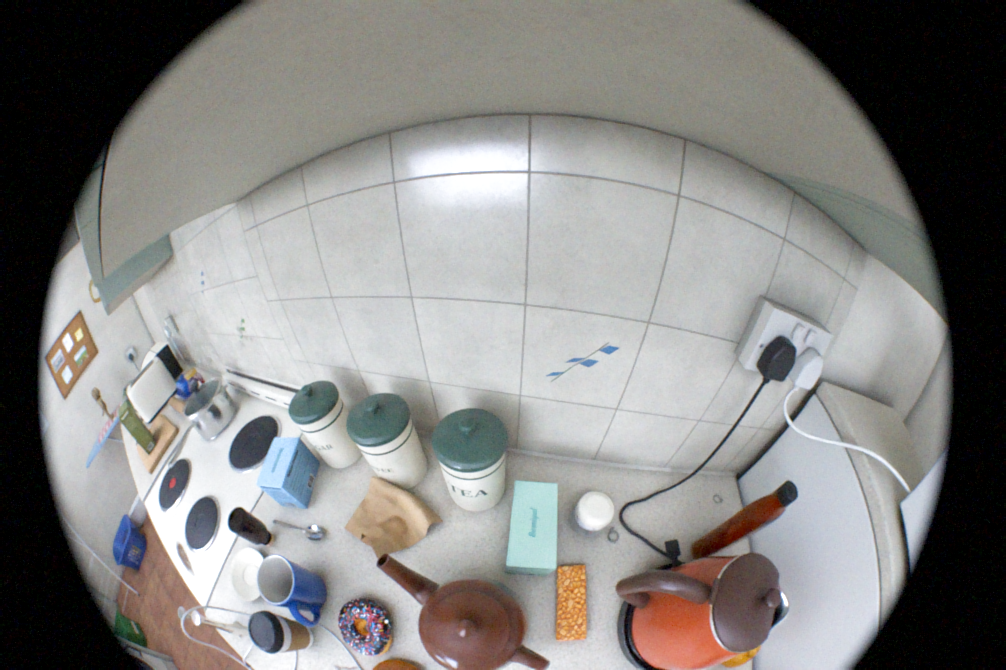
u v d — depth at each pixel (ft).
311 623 0.707
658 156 0.552
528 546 1.038
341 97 0.270
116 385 2.047
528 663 0.612
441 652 0.614
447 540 1.275
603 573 1.102
